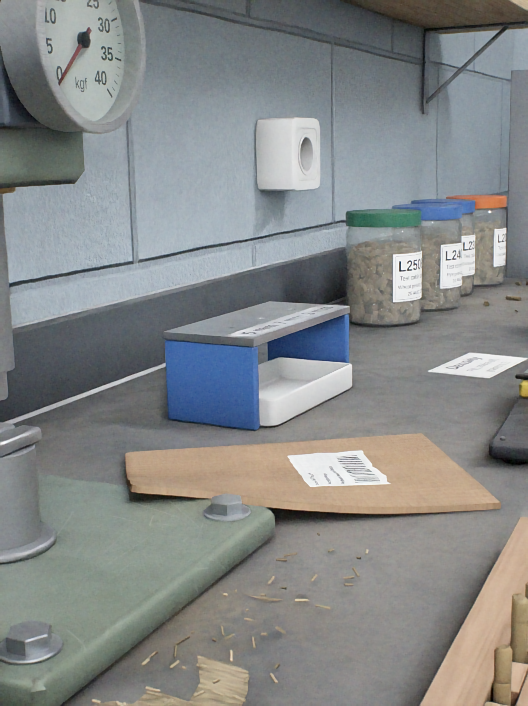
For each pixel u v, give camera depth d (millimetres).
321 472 632
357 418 775
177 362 768
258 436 732
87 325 866
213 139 1080
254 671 400
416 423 758
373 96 1510
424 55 1701
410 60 1655
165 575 449
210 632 433
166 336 768
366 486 599
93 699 376
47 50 387
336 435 730
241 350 738
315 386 806
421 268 1191
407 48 1637
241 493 562
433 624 436
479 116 2076
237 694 382
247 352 736
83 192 879
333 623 439
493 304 1327
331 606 456
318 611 451
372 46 1493
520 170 1553
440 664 402
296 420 773
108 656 398
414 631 430
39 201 826
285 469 641
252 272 1146
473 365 953
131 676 398
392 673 396
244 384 742
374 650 415
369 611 450
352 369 950
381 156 1559
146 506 538
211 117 1073
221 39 1082
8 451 467
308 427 753
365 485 601
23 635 379
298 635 429
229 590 475
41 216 830
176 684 391
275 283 1201
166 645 423
